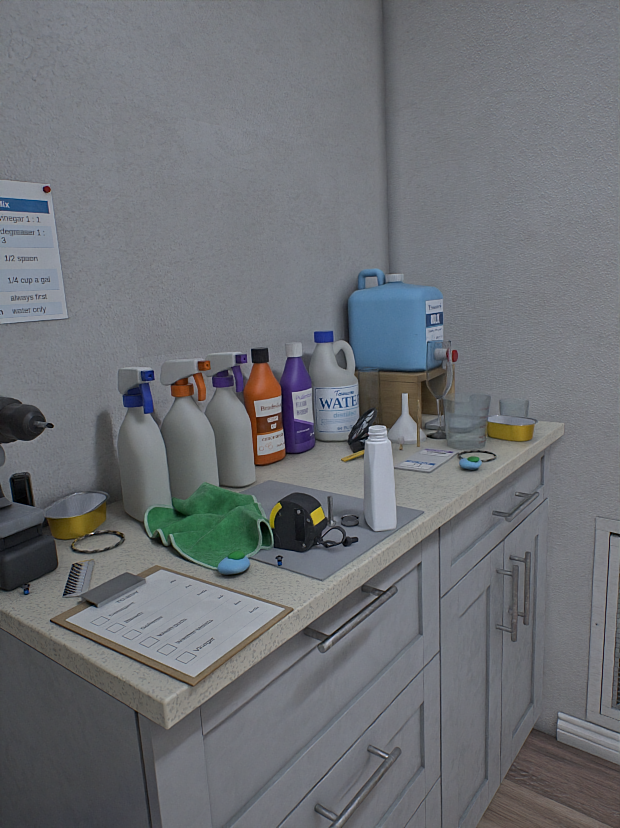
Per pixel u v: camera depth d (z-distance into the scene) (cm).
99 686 60.9
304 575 76.2
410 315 142.8
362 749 89.1
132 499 96.8
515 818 144.7
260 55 125.5
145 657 60.4
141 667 59.3
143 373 90.7
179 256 113.7
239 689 66.5
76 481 101.1
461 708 120.5
